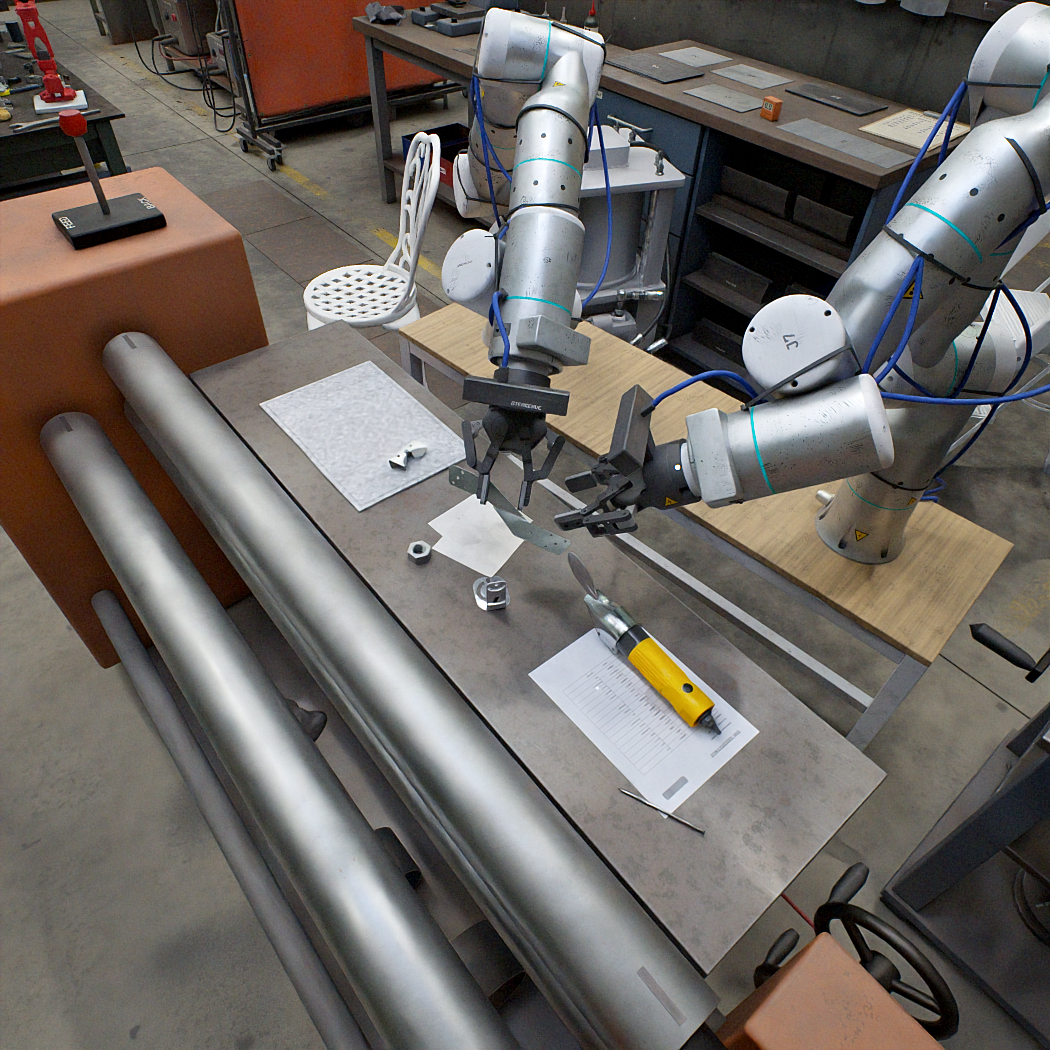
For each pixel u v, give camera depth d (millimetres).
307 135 4680
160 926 1522
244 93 4076
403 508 1131
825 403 719
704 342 2922
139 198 1340
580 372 1680
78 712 1852
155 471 1486
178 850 1628
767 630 1926
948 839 1371
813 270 2684
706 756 863
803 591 1281
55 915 1529
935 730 1892
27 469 1316
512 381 904
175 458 1090
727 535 1341
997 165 731
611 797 825
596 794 827
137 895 1562
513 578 1041
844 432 706
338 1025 1044
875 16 2391
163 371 1186
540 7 3447
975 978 1454
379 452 1213
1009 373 1046
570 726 884
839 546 1319
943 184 759
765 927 1557
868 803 1752
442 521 1113
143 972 1464
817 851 791
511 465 1207
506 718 889
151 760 1771
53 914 1531
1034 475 2602
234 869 1195
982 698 1962
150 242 1275
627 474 775
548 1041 1228
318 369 1377
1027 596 2213
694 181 2524
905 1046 701
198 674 927
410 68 4625
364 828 814
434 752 750
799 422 726
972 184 741
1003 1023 1448
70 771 1745
